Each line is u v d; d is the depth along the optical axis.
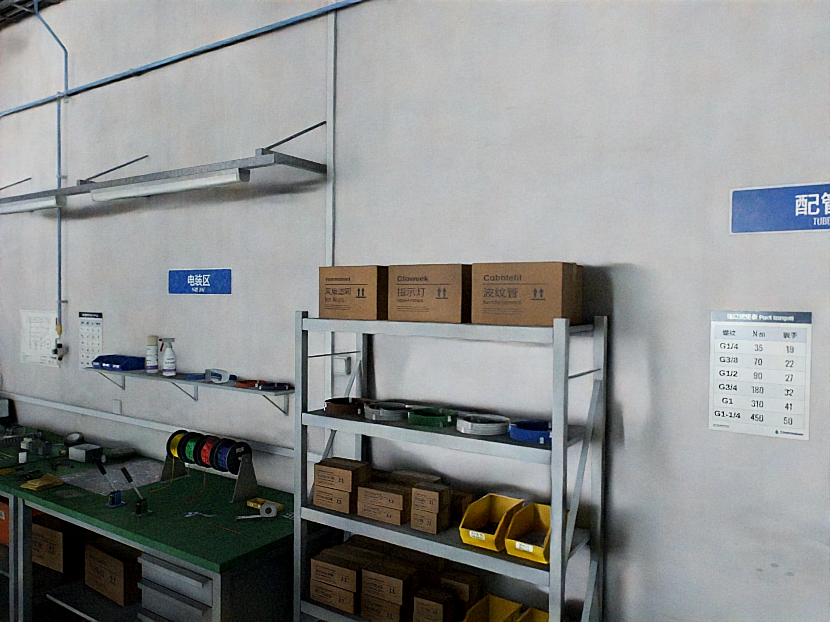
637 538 2.369
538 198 2.568
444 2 2.799
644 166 2.335
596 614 2.394
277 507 3.047
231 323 3.610
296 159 2.995
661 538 2.321
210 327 3.713
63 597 3.452
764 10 2.113
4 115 5.085
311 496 2.754
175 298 3.892
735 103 2.165
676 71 2.269
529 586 2.614
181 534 2.747
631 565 2.383
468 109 2.740
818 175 2.036
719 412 2.205
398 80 2.942
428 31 2.847
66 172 4.574
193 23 3.758
